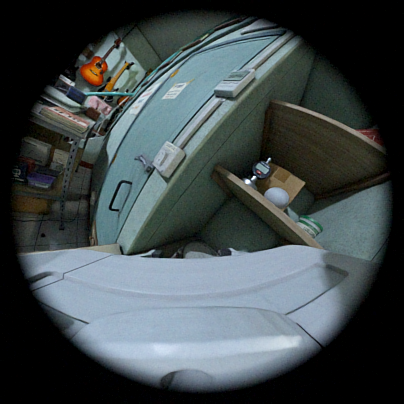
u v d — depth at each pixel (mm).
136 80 1337
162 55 1149
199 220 552
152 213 248
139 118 449
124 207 317
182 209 342
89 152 1223
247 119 235
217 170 283
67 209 693
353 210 155
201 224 637
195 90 247
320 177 301
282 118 250
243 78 148
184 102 259
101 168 768
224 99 185
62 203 478
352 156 147
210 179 332
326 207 282
